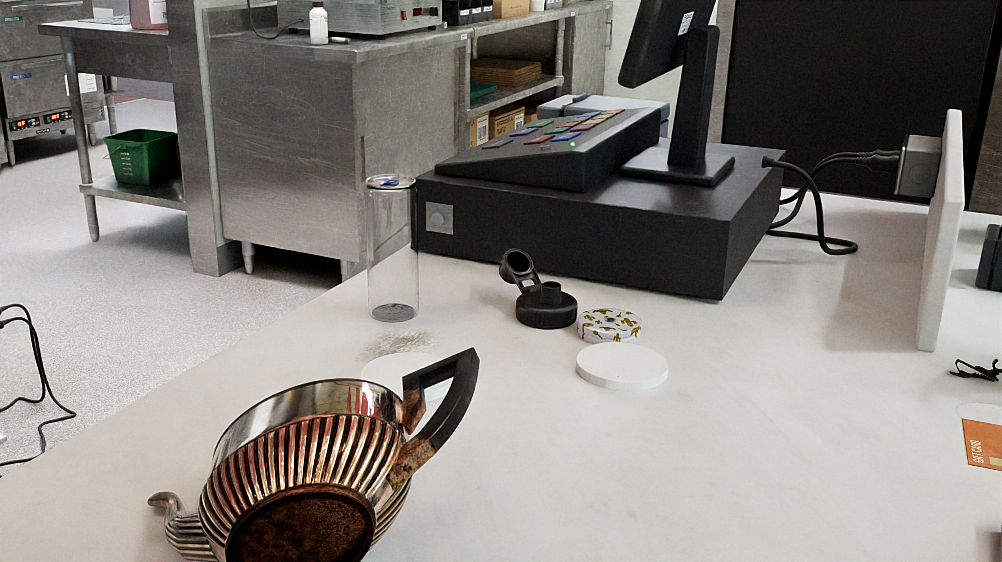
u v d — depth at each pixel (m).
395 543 0.676
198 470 0.760
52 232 4.023
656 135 1.448
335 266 3.700
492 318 1.065
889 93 2.506
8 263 3.657
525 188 1.193
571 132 1.323
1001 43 2.392
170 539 0.635
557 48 4.848
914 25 2.430
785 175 2.688
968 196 2.614
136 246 3.875
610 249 1.148
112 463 0.767
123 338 3.030
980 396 0.910
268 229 3.430
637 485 0.753
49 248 3.830
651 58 1.135
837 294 1.158
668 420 0.853
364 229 3.315
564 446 0.807
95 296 3.359
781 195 1.583
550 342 1.007
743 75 2.649
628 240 1.135
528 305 1.043
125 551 0.662
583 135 1.273
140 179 3.824
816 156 2.635
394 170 3.439
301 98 3.186
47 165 5.091
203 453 0.785
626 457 0.792
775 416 0.864
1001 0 2.711
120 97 7.035
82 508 0.708
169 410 0.852
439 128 3.750
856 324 1.070
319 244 3.353
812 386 0.923
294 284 3.509
